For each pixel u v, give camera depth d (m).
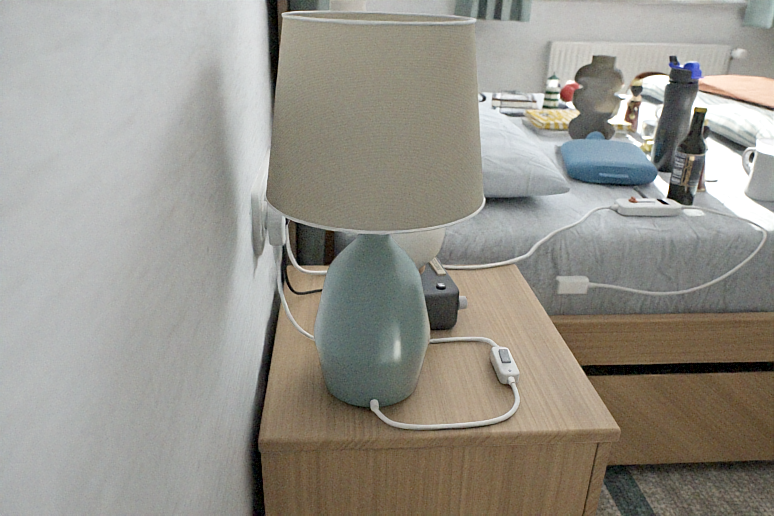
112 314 0.267
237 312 0.607
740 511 1.250
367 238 0.645
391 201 0.532
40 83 0.203
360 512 0.693
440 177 0.543
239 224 0.622
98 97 0.253
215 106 0.500
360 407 0.689
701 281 1.174
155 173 0.332
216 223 0.502
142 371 0.308
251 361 0.705
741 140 1.681
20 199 0.190
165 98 0.353
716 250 1.151
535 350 0.807
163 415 0.345
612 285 1.150
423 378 0.742
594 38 3.378
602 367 1.491
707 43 3.437
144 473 0.310
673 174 1.260
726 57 3.379
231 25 0.581
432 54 0.510
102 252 0.256
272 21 0.967
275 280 0.992
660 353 1.189
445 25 0.510
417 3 3.235
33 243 0.198
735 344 1.194
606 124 1.687
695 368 1.604
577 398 0.715
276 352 0.785
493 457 0.675
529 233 1.126
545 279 1.145
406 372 0.671
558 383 0.741
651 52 3.337
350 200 0.532
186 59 0.403
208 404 0.467
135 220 0.298
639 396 1.233
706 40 3.430
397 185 0.529
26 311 0.193
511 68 3.409
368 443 0.646
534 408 0.696
